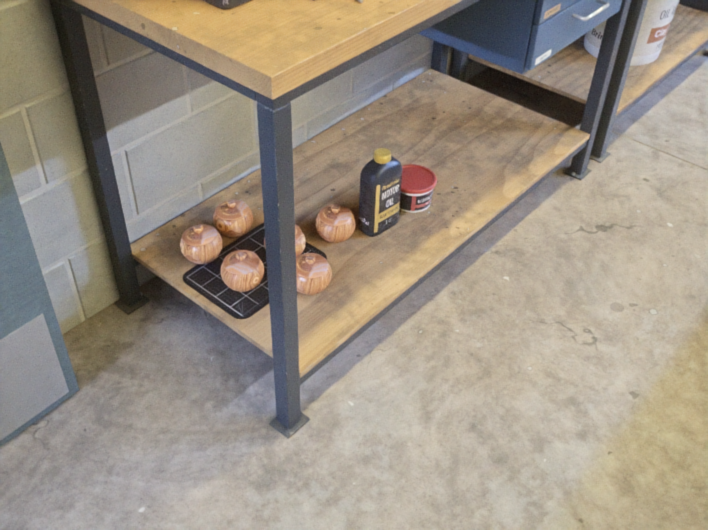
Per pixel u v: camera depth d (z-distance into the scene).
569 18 1.906
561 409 1.819
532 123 2.440
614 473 1.694
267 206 1.361
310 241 1.997
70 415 1.776
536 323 2.022
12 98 1.558
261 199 2.123
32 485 1.641
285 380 1.642
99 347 1.929
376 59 2.445
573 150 2.354
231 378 1.866
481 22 1.892
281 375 1.643
